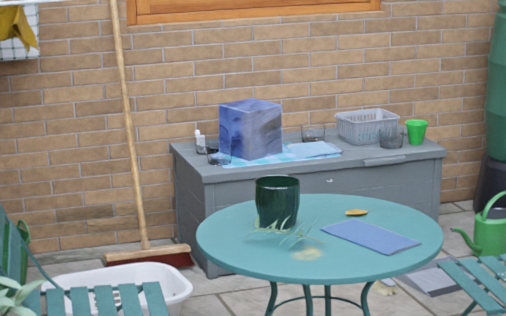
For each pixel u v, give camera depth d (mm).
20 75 3682
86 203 3968
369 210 2727
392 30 4085
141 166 3979
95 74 3772
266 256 2436
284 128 4109
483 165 4302
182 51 3844
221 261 2413
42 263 3889
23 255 3559
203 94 3941
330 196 2845
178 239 4083
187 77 3892
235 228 2616
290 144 3843
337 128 4106
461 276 2817
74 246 4025
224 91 3963
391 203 2783
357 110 4181
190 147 3871
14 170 3820
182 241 4042
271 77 4002
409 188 3861
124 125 3889
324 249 2474
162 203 4072
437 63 4212
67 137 3836
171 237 4146
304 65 4025
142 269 3424
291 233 2481
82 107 3807
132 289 2761
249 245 2504
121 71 3679
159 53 3818
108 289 2760
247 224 2643
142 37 3772
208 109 3972
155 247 3809
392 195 3849
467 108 4347
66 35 3677
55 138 3822
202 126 3993
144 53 3800
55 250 4006
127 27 3747
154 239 4125
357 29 4035
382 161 3724
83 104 3804
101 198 3980
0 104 3701
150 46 3796
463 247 4009
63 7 3631
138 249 3790
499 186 4177
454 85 4280
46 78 3718
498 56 3992
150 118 3911
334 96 4122
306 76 4047
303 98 4082
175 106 3924
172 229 4132
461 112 4345
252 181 3637
